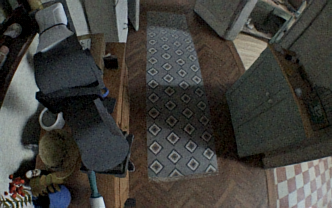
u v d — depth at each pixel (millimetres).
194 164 1333
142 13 2346
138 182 1211
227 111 1647
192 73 1825
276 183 1287
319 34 702
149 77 1720
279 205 1158
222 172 1323
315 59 791
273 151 1280
